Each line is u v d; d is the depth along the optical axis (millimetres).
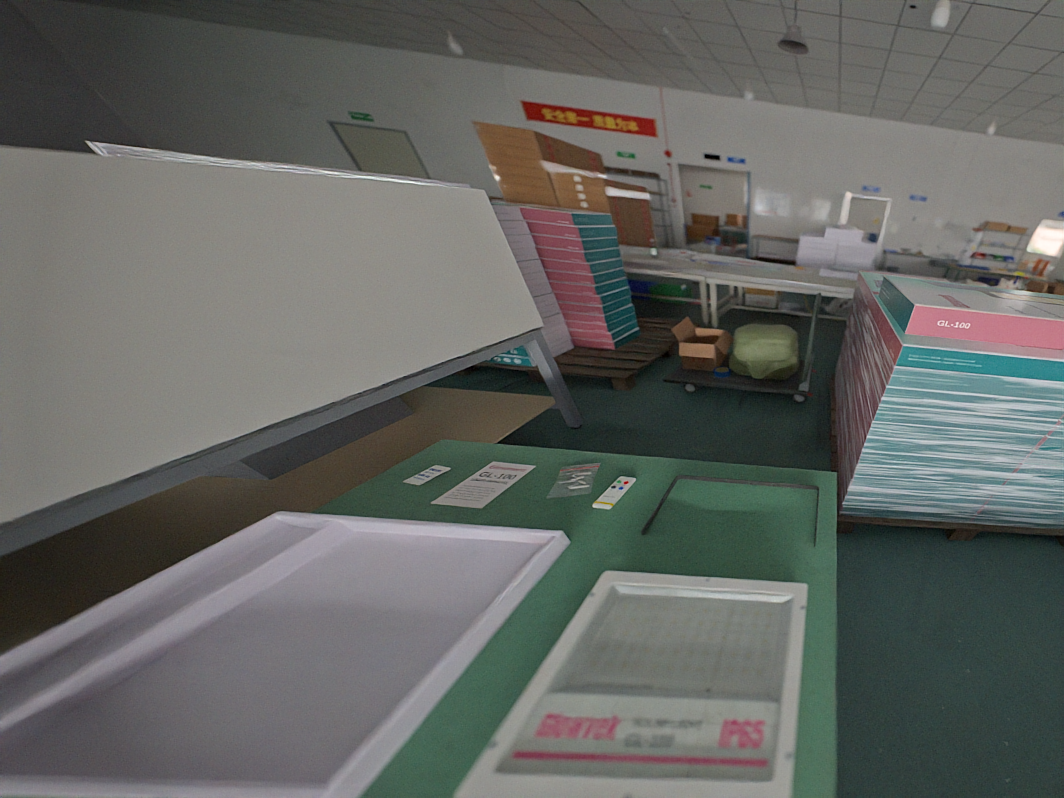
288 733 406
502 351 1245
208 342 625
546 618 549
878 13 3318
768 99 6237
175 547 853
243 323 660
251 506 974
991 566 1294
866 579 1189
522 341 1325
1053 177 7121
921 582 1203
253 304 669
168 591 509
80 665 437
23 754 371
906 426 970
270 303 689
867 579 1190
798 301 4975
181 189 577
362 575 570
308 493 1032
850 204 10722
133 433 568
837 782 751
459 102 6519
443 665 448
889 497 1220
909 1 3088
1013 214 7602
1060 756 831
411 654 484
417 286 937
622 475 848
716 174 10883
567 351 2330
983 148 6819
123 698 416
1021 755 825
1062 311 944
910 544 1343
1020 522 1334
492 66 6172
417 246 923
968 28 3377
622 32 4367
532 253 1933
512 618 544
